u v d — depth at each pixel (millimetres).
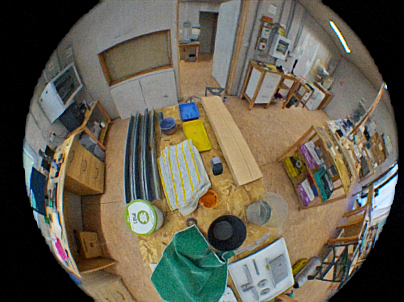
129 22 471
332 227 934
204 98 709
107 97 1257
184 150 512
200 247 324
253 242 367
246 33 1063
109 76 1064
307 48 1173
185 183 451
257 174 477
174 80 1541
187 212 407
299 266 636
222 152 569
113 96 1285
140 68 1256
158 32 865
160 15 578
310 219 1073
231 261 323
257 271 283
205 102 687
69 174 487
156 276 247
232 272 293
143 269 674
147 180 444
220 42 1660
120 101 1411
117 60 938
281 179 1372
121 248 749
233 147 535
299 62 1569
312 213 1117
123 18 360
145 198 382
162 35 932
